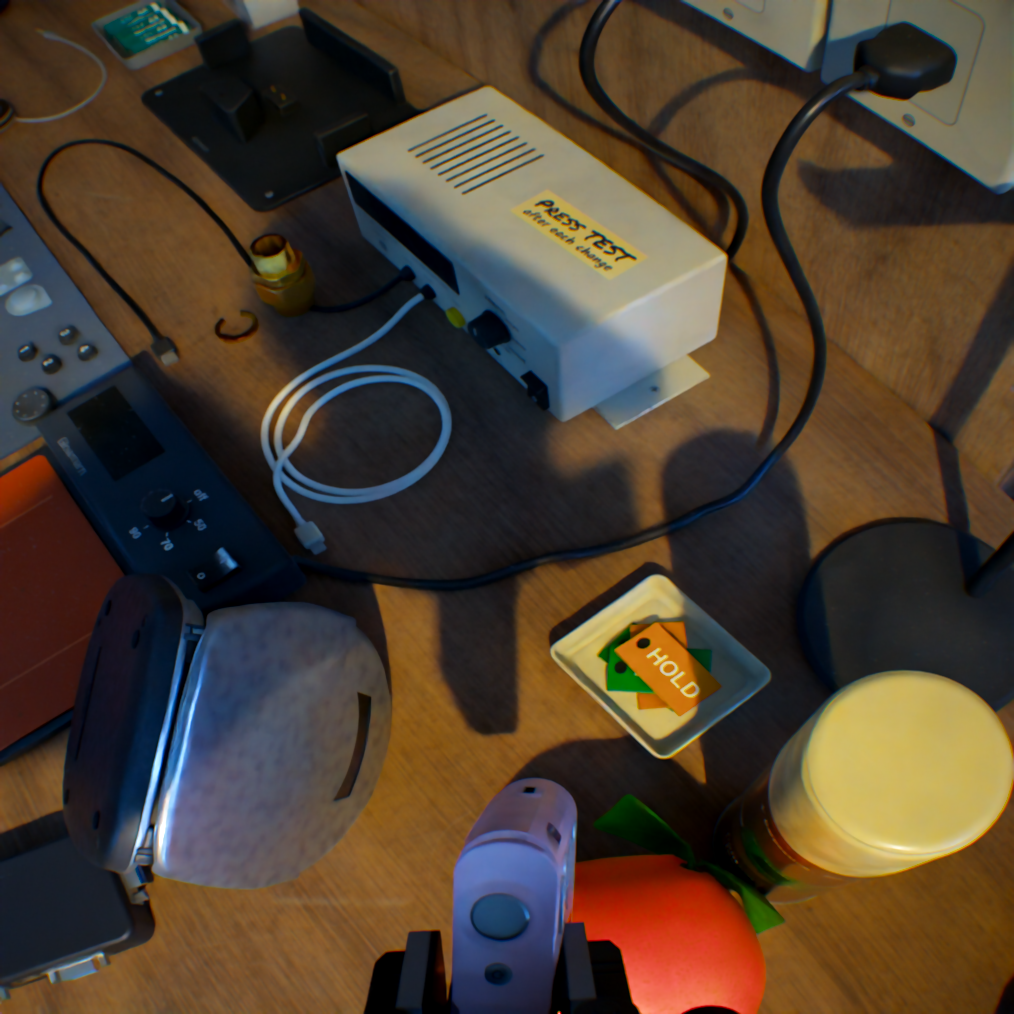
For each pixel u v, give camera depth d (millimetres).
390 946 430
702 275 473
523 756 459
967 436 475
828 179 441
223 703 372
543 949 199
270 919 445
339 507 533
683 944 321
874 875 273
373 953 430
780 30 338
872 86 283
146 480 521
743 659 453
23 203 692
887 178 406
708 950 322
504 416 541
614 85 539
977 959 380
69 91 749
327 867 451
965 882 395
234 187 651
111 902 434
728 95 460
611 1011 181
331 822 435
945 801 239
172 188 669
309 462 549
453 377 557
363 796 452
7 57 793
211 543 498
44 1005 442
